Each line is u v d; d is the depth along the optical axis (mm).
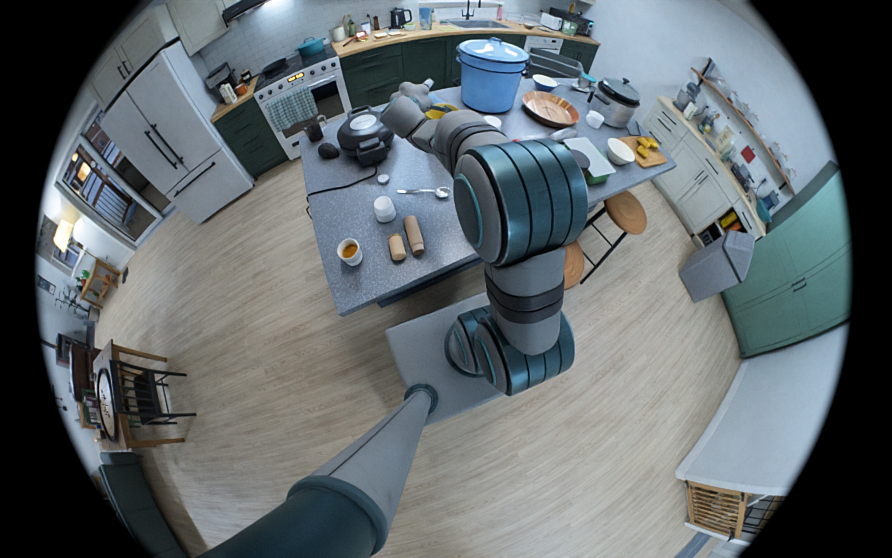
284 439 1236
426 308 1606
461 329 444
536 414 1354
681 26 821
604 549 827
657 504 928
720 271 1224
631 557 701
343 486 78
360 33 1442
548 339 246
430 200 798
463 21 1799
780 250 737
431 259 722
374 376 1441
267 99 1406
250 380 1371
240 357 1427
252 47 1193
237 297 1599
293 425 1283
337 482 79
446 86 2174
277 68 1390
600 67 2244
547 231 178
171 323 1465
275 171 2089
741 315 1320
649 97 1879
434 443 1293
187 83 795
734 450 623
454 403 592
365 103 1990
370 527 66
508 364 247
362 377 1436
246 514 903
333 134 943
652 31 1200
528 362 249
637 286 1668
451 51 1793
